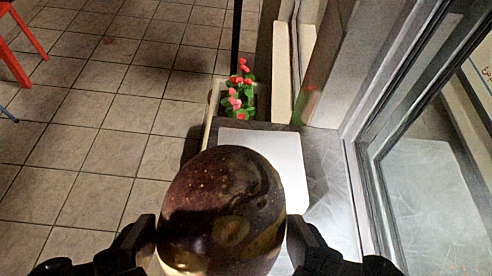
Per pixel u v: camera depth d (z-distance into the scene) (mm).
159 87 2069
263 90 1555
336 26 525
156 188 1606
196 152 1770
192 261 137
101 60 2185
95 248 1395
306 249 130
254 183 150
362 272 118
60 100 1921
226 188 143
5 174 1581
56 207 1497
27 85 1933
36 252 1363
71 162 1657
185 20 2589
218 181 146
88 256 1371
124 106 1936
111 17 2521
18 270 1313
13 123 1783
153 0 2738
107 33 2385
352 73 544
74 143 1733
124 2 2677
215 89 1529
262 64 2061
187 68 2212
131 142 1771
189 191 147
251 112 1392
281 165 555
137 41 2355
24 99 1901
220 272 136
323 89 579
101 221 1474
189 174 155
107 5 2626
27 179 1574
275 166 552
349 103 604
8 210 1467
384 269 113
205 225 137
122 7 2626
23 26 1900
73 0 2627
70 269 110
